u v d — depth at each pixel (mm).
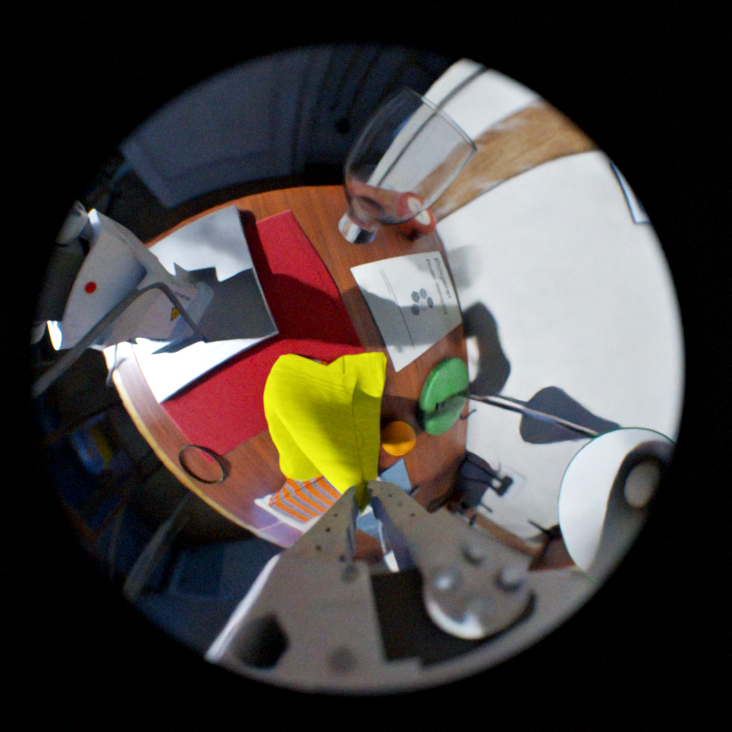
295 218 113
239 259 95
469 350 293
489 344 240
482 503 370
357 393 162
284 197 101
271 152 291
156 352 67
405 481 264
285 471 139
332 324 155
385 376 184
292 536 178
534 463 177
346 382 154
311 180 594
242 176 364
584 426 78
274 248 114
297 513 154
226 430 122
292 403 110
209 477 114
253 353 127
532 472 180
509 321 183
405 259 175
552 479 127
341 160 571
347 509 52
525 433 200
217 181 299
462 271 221
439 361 235
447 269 213
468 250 186
